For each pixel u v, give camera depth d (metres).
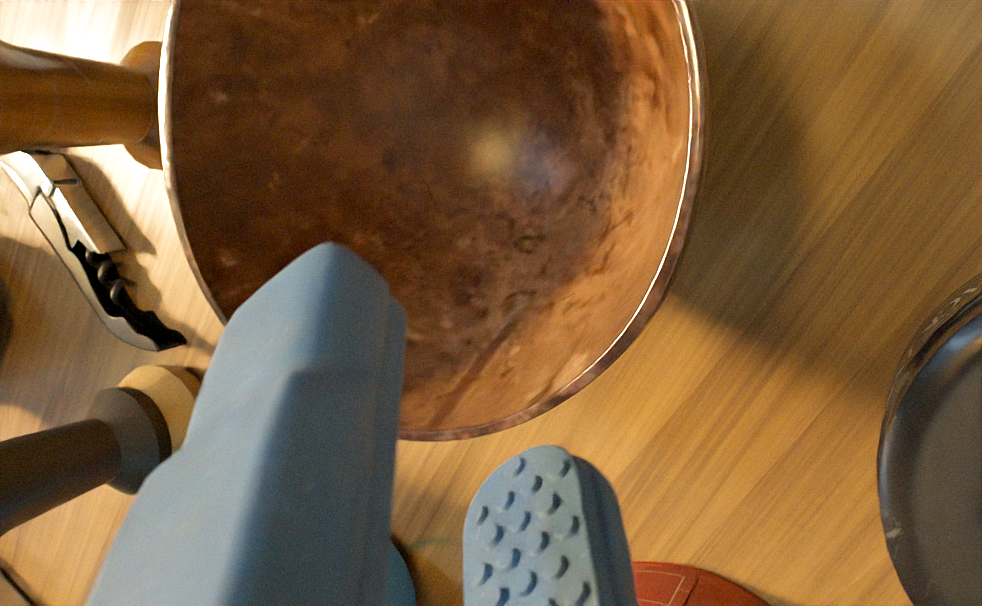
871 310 0.181
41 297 0.322
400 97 0.198
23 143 0.195
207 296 0.168
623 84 0.174
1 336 0.339
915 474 0.143
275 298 0.075
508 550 0.091
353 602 0.050
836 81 0.177
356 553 0.053
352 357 0.067
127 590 0.052
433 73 0.197
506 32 0.188
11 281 0.330
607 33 0.171
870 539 0.189
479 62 0.195
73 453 0.243
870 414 0.185
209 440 0.061
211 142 0.174
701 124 0.116
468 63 0.195
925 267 0.175
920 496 0.143
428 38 0.192
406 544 0.255
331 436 0.058
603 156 0.184
